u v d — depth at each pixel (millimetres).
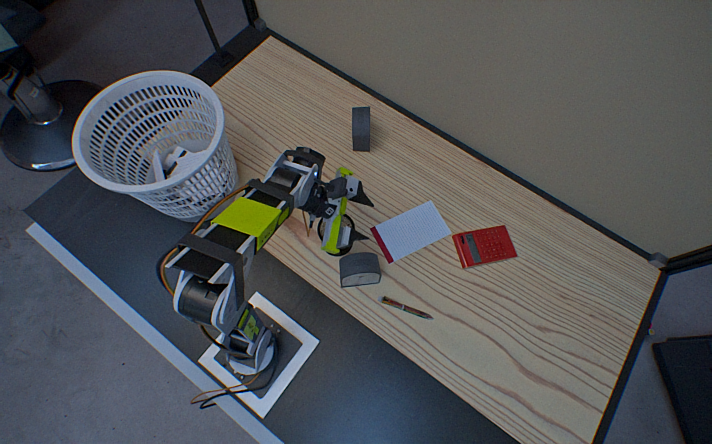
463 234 928
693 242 832
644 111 674
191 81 772
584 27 627
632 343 854
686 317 1584
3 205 1692
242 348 664
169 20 2176
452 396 800
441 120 1037
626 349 848
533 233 953
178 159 891
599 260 930
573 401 802
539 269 916
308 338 821
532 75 756
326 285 885
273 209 528
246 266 465
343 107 1093
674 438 1404
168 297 864
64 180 974
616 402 805
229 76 1126
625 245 949
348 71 1126
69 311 1519
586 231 960
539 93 779
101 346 1471
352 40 1008
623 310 883
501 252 917
